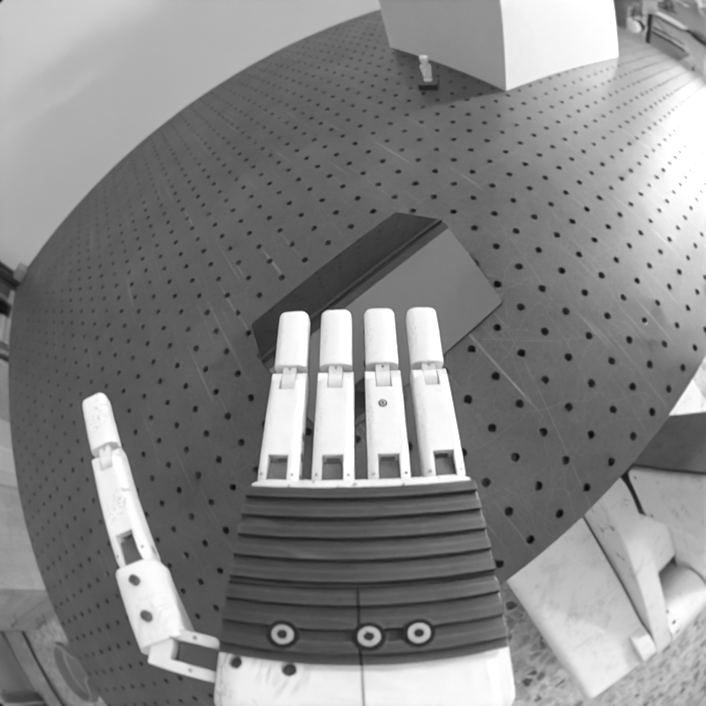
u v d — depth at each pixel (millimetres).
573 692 528
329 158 359
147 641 66
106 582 251
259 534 94
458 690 55
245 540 93
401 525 96
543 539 191
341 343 162
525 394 228
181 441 283
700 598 302
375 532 95
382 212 312
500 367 239
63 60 302
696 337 198
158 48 418
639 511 351
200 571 237
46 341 409
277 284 312
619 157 272
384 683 59
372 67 430
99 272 415
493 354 243
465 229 284
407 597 77
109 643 223
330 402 145
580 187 271
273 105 447
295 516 100
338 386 155
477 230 281
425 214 300
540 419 219
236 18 452
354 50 473
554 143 297
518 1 224
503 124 322
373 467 126
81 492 295
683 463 240
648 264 232
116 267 403
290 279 310
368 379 153
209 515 253
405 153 335
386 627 70
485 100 344
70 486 303
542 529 193
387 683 59
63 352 382
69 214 553
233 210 372
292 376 157
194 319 325
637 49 350
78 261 454
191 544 248
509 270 262
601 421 206
